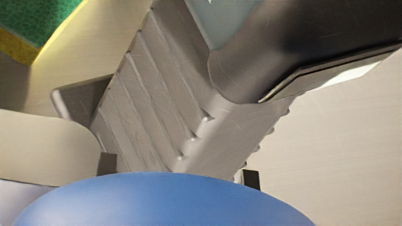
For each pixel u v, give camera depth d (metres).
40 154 0.279
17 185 0.277
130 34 0.427
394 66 0.463
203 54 0.300
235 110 0.308
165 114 0.333
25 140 0.279
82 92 0.402
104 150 0.389
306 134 0.436
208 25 0.281
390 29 0.263
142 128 0.351
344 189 0.432
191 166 0.343
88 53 0.418
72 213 0.220
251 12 0.261
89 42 0.420
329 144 0.437
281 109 0.325
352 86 0.452
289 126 0.435
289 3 0.253
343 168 0.435
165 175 0.232
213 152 0.338
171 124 0.332
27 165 0.277
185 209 0.218
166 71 0.322
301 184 0.426
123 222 0.213
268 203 0.231
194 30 0.301
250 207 0.225
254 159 0.424
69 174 0.281
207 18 0.280
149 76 0.334
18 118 0.280
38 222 0.222
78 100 0.400
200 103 0.309
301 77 0.264
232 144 0.338
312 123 0.439
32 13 0.390
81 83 0.404
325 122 0.441
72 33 0.419
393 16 0.262
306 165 0.430
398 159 0.445
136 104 0.351
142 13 0.433
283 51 0.255
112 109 0.371
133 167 0.371
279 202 0.236
